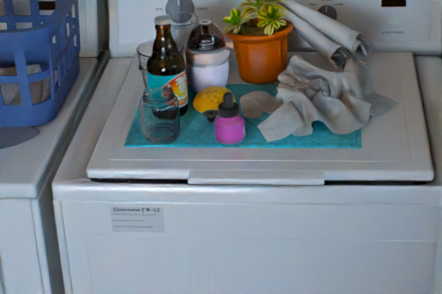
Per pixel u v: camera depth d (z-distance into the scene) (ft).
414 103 6.351
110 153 5.966
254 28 6.668
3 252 6.065
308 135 6.009
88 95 7.106
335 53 6.692
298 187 5.682
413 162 5.711
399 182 5.776
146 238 5.919
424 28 7.101
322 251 5.845
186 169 5.766
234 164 5.785
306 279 5.943
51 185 6.169
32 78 6.265
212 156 5.870
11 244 6.033
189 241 5.900
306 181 5.615
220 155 5.876
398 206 5.669
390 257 5.820
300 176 5.642
